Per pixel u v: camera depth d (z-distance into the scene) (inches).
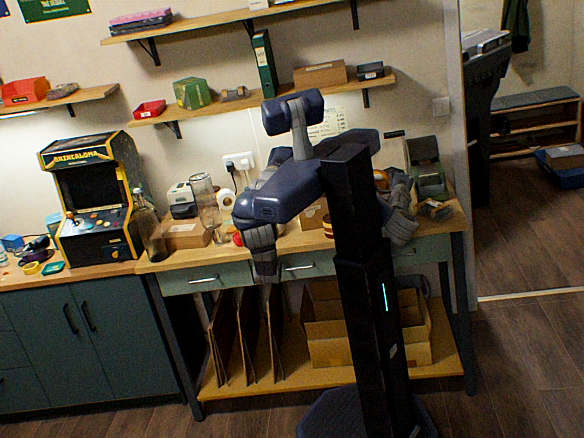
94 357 106.10
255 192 63.36
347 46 98.66
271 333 98.83
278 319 110.08
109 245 98.06
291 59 100.17
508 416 94.68
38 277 99.93
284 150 74.21
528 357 105.56
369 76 92.26
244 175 109.71
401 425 78.59
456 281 89.85
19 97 99.75
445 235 86.52
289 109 64.15
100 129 108.00
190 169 110.41
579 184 158.48
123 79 103.58
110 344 104.58
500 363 105.42
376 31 97.34
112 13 98.78
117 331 103.20
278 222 59.72
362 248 66.16
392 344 73.70
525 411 94.99
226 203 105.19
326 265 90.08
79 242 98.14
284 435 99.58
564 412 93.56
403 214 70.37
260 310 123.86
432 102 101.64
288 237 90.59
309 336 101.59
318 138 106.00
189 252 92.37
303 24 97.54
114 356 105.74
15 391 110.71
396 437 77.91
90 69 103.19
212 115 105.44
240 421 104.42
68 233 97.84
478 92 143.17
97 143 95.38
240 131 106.45
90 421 112.21
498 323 115.22
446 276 113.69
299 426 87.60
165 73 102.62
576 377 99.53
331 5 95.98
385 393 73.96
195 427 105.28
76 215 100.94
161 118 95.87
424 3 95.03
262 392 102.48
